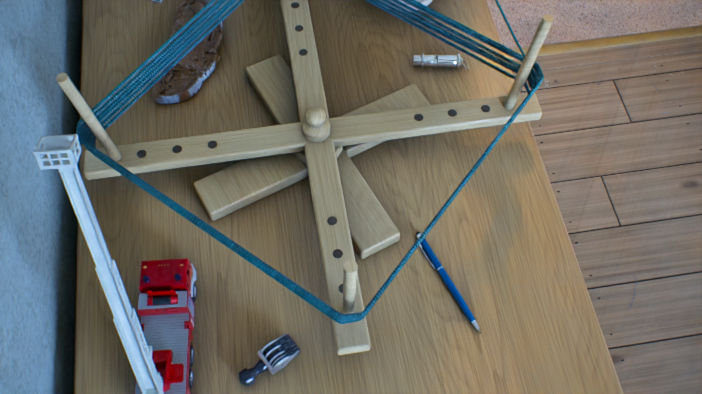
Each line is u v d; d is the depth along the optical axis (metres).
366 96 0.980
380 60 1.010
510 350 0.808
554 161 2.005
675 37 2.220
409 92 0.960
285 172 0.900
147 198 0.903
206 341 0.813
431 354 0.806
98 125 0.820
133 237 0.877
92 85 0.989
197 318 0.826
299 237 0.876
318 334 0.817
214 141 0.888
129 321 0.644
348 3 1.063
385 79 0.994
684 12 2.273
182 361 0.766
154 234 0.879
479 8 1.058
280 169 0.902
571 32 2.233
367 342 0.764
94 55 1.015
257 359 0.803
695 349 1.744
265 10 1.056
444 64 0.992
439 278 0.850
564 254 0.865
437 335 0.816
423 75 0.997
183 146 0.884
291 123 0.901
